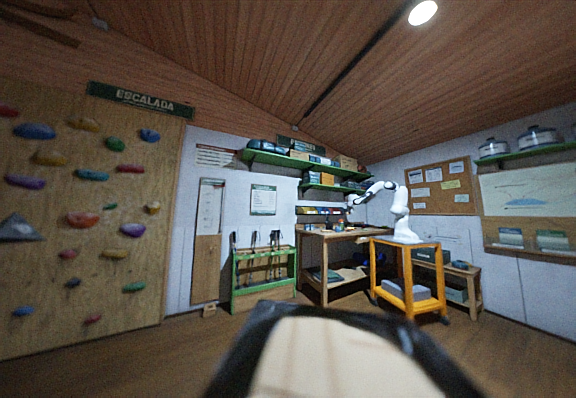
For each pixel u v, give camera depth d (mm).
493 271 1220
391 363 462
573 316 905
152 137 1128
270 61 1187
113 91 1126
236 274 1408
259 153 1386
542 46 759
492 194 1250
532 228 1063
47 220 864
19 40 933
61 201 900
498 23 724
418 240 1188
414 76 1055
